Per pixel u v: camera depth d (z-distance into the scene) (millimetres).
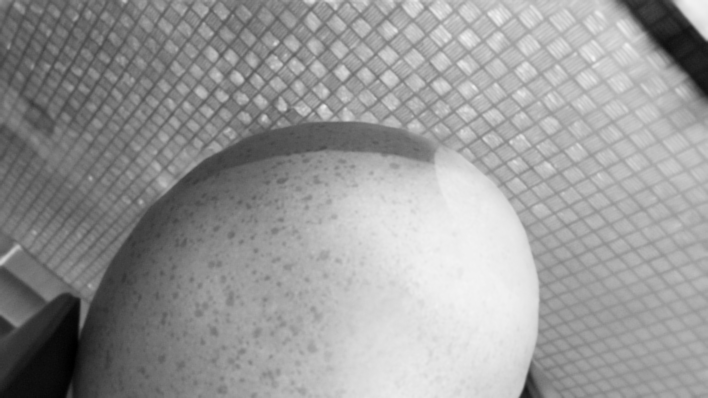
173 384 84
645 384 1591
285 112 1534
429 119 1386
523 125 1307
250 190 87
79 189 2057
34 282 2397
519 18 1184
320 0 1323
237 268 82
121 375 89
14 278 2425
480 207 89
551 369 1691
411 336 80
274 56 1451
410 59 1320
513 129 1321
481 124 1344
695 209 1270
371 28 1314
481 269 85
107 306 95
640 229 1343
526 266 92
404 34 1293
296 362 79
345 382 79
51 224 2246
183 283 85
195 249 86
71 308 104
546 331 1618
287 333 79
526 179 1379
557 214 1401
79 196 2080
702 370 1497
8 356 90
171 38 1540
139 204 1980
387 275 80
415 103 1377
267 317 79
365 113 1444
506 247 89
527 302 90
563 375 1686
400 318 79
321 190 85
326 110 1482
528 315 91
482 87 1293
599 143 1266
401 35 1297
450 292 82
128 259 95
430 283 81
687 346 1473
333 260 80
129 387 88
